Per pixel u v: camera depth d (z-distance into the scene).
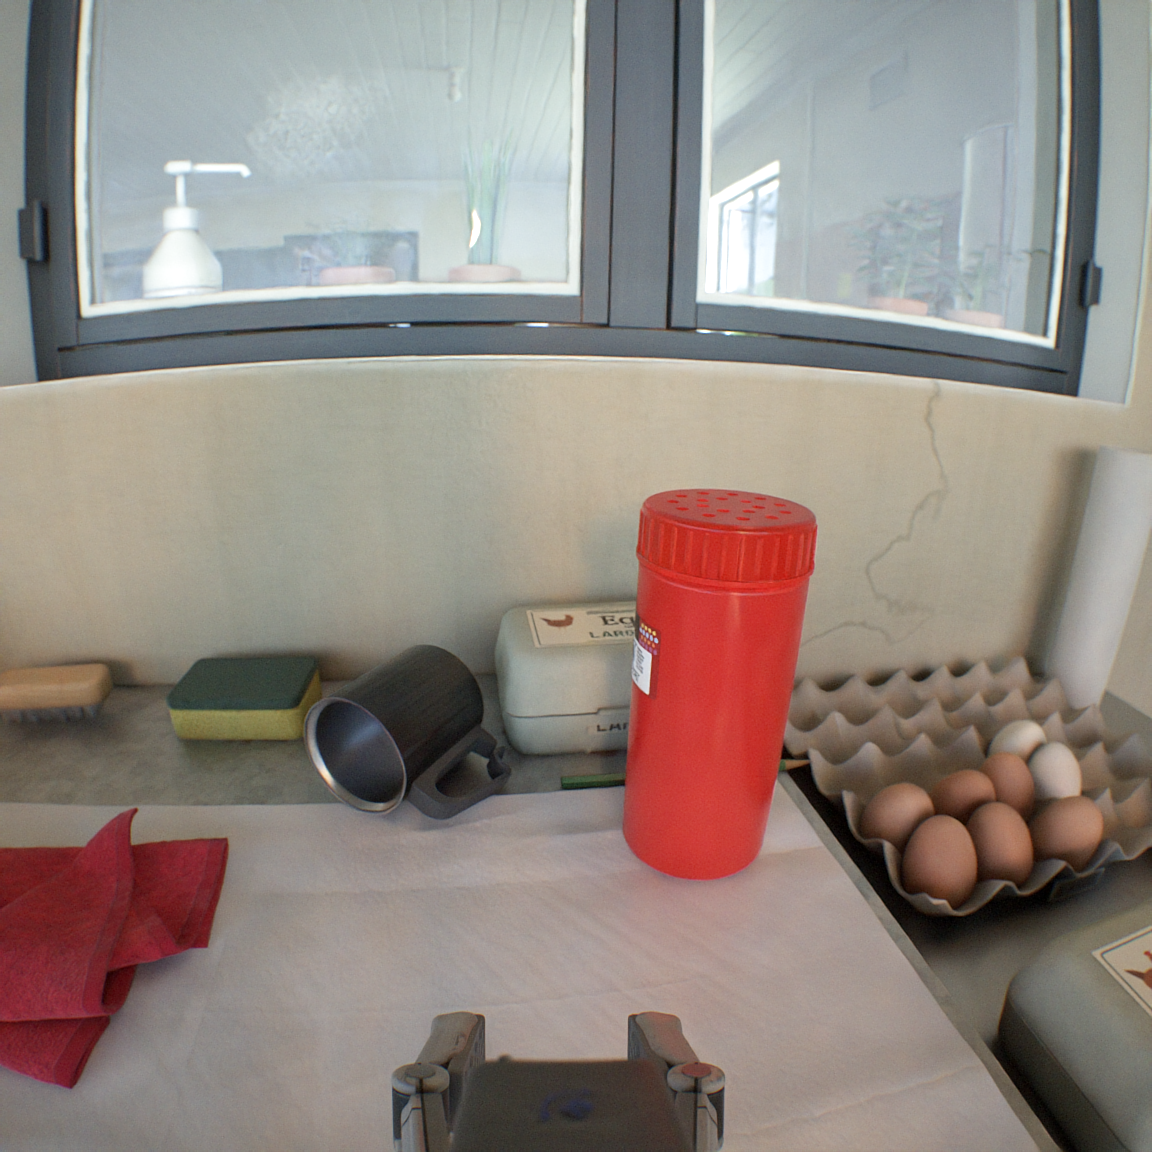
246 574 0.459
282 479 0.441
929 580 0.558
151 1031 0.202
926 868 0.320
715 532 0.243
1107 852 0.321
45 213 0.390
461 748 0.367
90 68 0.366
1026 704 0.524
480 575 0.489
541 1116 0.053
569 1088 0.059
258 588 0.464
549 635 0.414
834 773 0.442
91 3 0.344
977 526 0.548
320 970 0.242
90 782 0.348
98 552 0.433
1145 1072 0.167
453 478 0.462
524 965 0.253
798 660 0.561
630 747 0.308
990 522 0.549
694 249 0.486
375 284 0.465
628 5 0.415
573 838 0.331
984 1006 0.268
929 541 0.544
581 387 0.455
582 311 0.491
